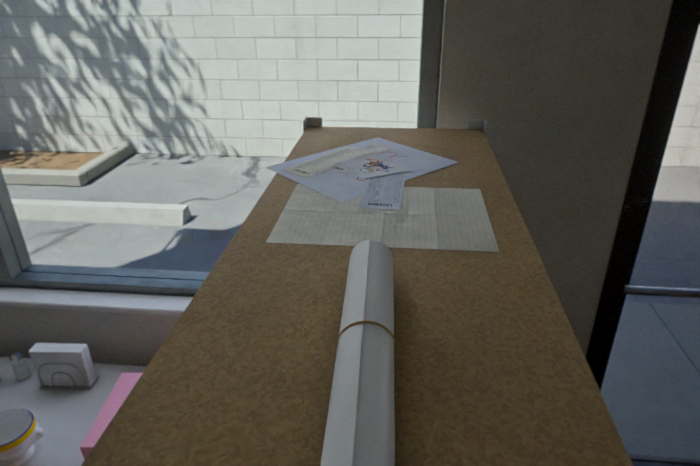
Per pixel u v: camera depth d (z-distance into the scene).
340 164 0.943
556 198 1.259
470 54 1.134
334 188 0.843
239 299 0.561
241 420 0.409
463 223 0.722
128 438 0.395
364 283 0.495
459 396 0.430
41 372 1.468
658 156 1.177
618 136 1.178
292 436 0.395
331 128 1.168
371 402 0.361
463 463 0.371
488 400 0.426
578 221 1.279
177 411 0.418
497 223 0.722
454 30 1.116
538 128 1.189
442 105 1.189
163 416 0.414
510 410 0.416
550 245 1.316
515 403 0.422
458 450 0.382
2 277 1.628
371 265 0.528
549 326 0.513
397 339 0.497
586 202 1.255
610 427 0.399
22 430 1.302
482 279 0.592
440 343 0.491
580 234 1.294
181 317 0.533
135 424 0.407
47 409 1.415
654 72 1.111
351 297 0.485
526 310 0.537
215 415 0.414
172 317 1.550
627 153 1.193
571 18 1.082
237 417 0.412
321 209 0.770
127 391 1.368
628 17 1.070
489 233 0.694
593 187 1.237
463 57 1.139
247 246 0.669
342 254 0.648
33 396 1.459
